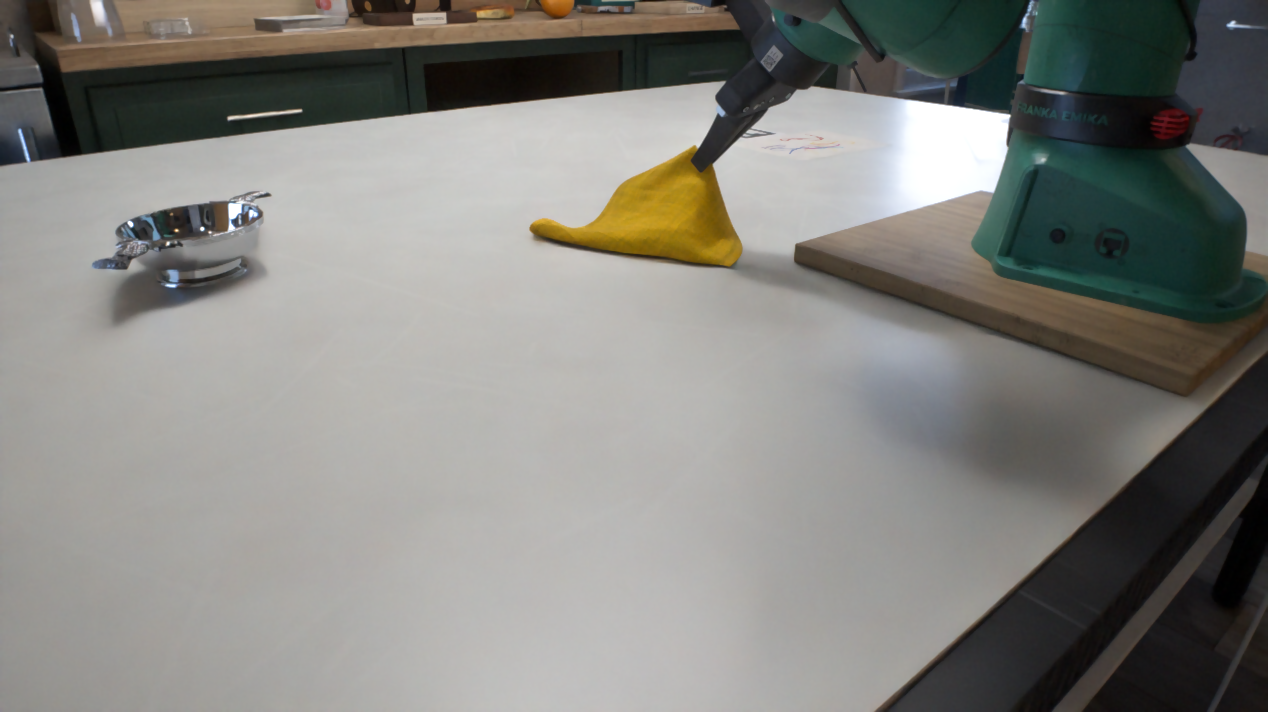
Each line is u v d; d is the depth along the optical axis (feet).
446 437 1.426
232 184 3.133
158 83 4.301
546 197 2.938
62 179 3.244
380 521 1.206
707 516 1.222
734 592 1.071
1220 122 12.340
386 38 4.860
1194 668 4.024
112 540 1.155
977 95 10.537
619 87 6.360
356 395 1.564
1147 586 1.244
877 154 3.683
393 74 5.154
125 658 0.953
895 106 5.059
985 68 10.361
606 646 0.984
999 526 1.198
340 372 1.654
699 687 0.927
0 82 3.708
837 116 4.665
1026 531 1.187
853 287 2.113
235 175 3.274
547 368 1.675
